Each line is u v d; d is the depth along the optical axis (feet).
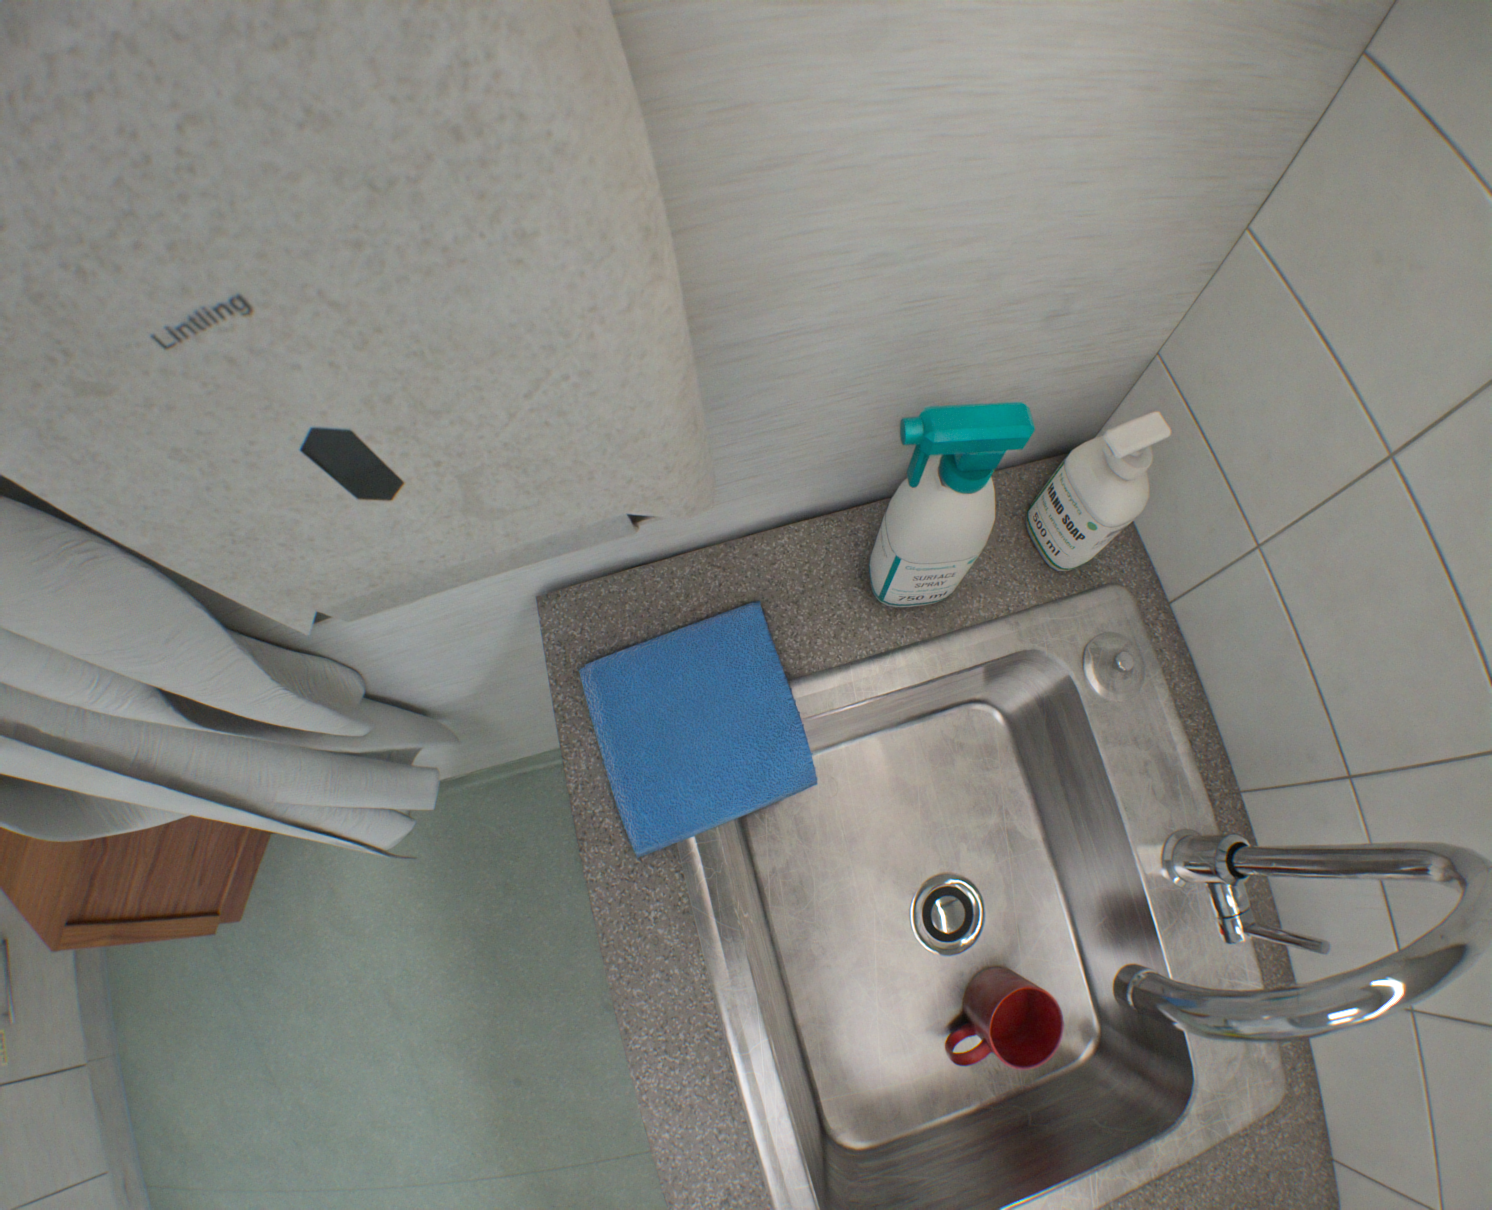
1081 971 2.136
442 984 4.267
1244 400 1.439
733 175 0.904
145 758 1.319
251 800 1.722
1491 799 0.930
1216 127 0.960
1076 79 0.843
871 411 1.652
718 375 1.351
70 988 3.563
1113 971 1.945
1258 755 1.682
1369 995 0.612
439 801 4.675
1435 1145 1.033
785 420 1.584
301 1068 4.015
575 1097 4.047
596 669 1.887
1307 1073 1.507
